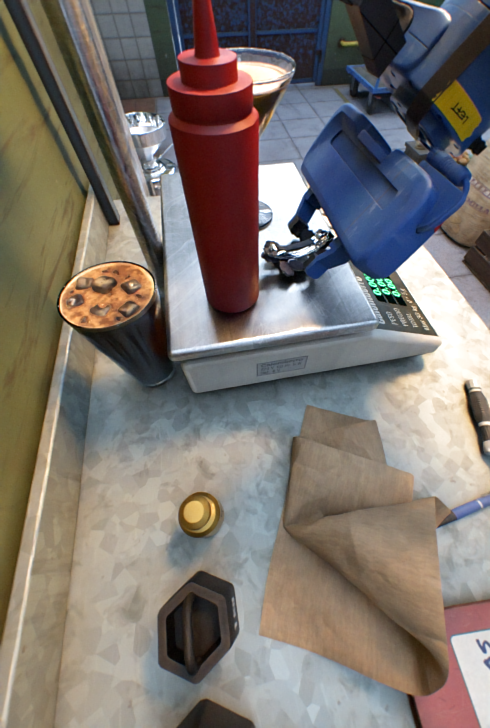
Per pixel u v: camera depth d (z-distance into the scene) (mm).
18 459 263
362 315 294
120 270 285
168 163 1478
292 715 231
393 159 230
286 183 425
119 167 269
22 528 254
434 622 198
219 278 254
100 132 245
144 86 3106
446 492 317
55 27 195
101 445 343
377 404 371
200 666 211
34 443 286
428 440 347
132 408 367
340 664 247
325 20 2955
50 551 256
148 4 2655
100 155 645
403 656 230
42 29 463
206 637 233
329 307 299
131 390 381
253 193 204
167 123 2845
